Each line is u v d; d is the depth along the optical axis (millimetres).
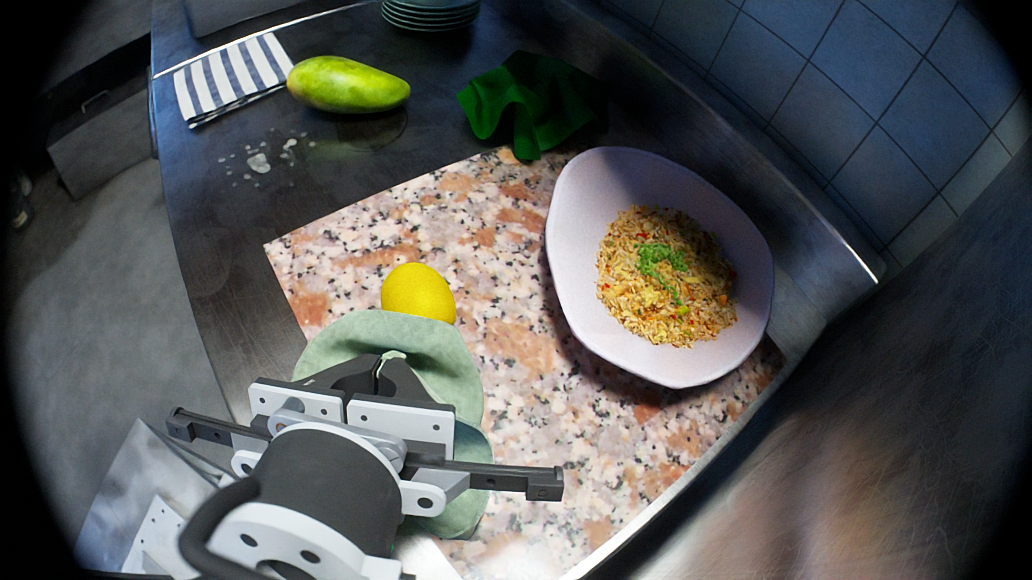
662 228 444
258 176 428
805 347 455
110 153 1181
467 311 396
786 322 467
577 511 326
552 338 399
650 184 483
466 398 339
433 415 178
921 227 381
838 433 232
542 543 308
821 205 449
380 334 329
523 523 314
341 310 372
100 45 844
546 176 498
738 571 178
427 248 421
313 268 386
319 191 433
